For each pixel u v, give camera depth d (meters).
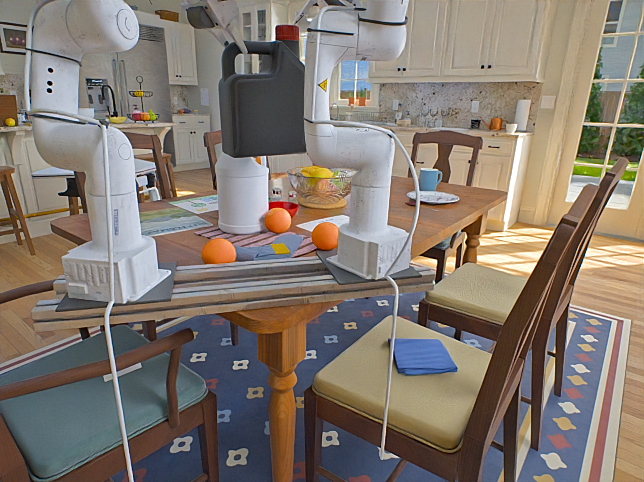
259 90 0.941
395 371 1.076
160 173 1.946
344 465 1.348
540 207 4.147
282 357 0.870
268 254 1.024
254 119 0.957
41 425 0.871
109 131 0.661
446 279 1.655
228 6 0.846
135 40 0.675
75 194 2.338
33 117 0.681
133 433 0.912
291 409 0.954
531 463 1.373
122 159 0.672
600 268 3.092
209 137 2.149
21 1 5.149
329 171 1.547
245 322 0.752
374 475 1.314
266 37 5.408
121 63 5.586
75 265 0.677
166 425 0.949
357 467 1.341
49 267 2.861
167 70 6.122
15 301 2.377
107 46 0.653
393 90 4.822
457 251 2.506
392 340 0.796
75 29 0.642
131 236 0.716
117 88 5.614
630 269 3.087
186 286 0.837
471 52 3.906
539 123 3.991
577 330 2.206
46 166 3.435
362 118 5.166
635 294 2.669
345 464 1.352
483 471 1.338
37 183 3.410
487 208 1.655
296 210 1.310
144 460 1.348
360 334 2.116
